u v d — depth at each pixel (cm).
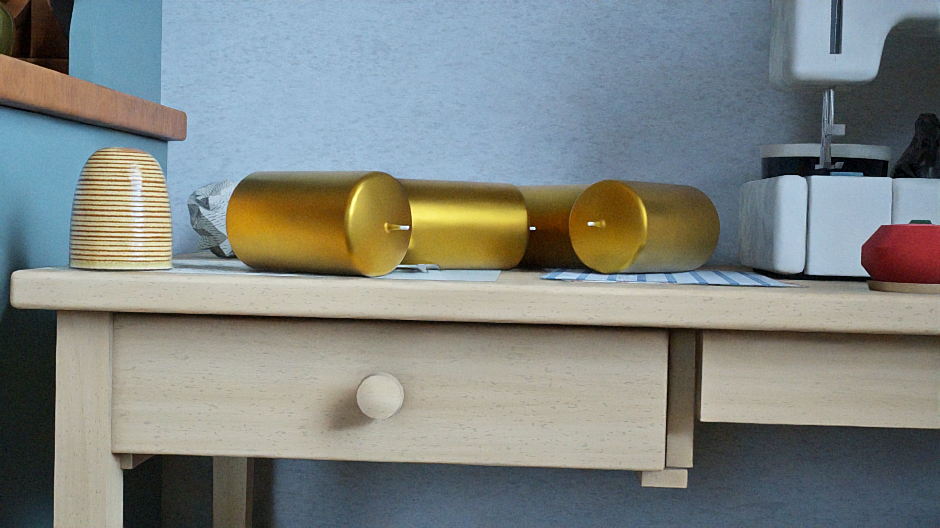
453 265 94.8
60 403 81.1
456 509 130.3
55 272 78.9
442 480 130.3
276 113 129.8
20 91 85.5
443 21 128.8
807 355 79.6
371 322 80.8
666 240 90.8
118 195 80.6
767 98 127.6
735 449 128.9
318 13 129.3
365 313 77.8
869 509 128.4
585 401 80.3
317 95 129.6
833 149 111.3
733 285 82.9
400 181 92.8
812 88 102.6
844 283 90.8
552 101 128.6
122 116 107.1
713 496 129.1
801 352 79.6
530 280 83.1
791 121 127.6
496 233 94.3
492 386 80.5
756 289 78.9
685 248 93.2
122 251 80.6
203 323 81.2
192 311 78.3
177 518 131.6
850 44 96.6
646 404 80.2
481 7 128.6
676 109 128.0
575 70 128.4
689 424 82.8
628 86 128.2
